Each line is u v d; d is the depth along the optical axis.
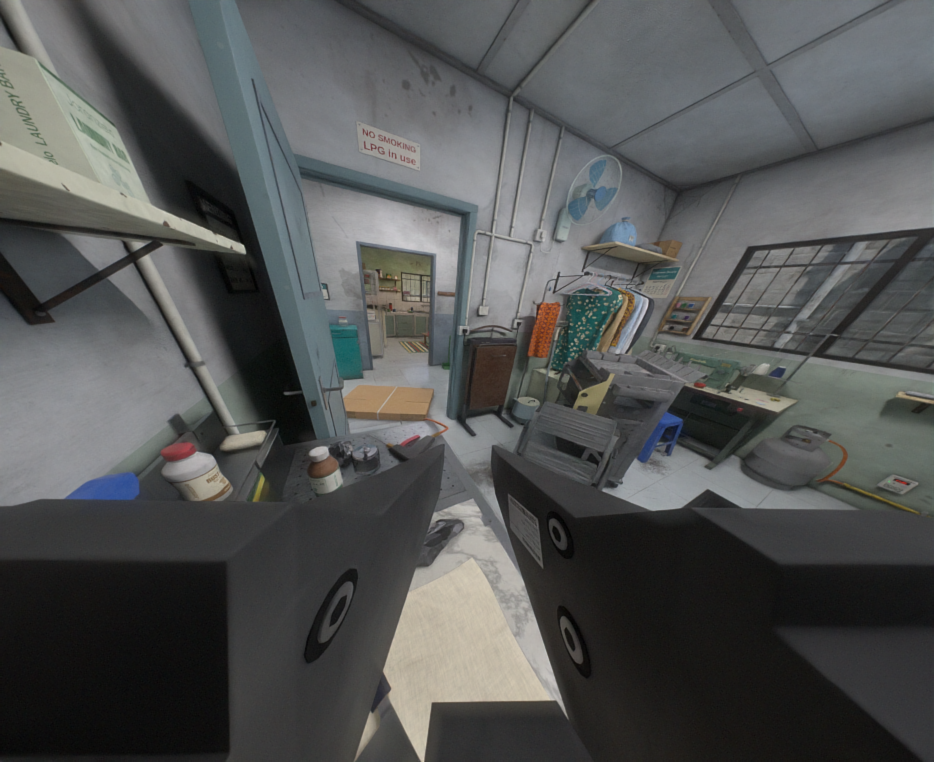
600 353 1.720
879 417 1.418
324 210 2.403
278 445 0.621
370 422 2.086
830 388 1.553
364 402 2.271
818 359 1.578
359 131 1.068
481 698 0.251
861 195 1.378
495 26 0.932
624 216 1.965
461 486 0.539
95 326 0.328
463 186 1.354
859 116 1.210
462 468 0.599
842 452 1.545
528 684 0.262
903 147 1.261
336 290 2.786
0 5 0.270
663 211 2.130
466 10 0.887
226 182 0.819
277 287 0.543
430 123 1.161
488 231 1.539
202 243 0.293
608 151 1.611
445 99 1.143
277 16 0.845
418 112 1.124
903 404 1.350
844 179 1.417
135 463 0.355
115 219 0.194
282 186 0.617
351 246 2.644
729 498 1.522
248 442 0.511
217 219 0.708
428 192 1.284
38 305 0.262
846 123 1.257
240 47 0.424
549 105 1.285
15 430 0.239
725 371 1.739
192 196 0.599
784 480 1.579
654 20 0.875
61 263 0.299
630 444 1.359
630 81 1.116
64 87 0.207
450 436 1.968
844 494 1.559
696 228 2.026
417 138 1.167
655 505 1.424
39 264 0.277
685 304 2.129
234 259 0.781
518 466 0.064
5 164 0.110
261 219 0.480
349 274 2.765
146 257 0.406
